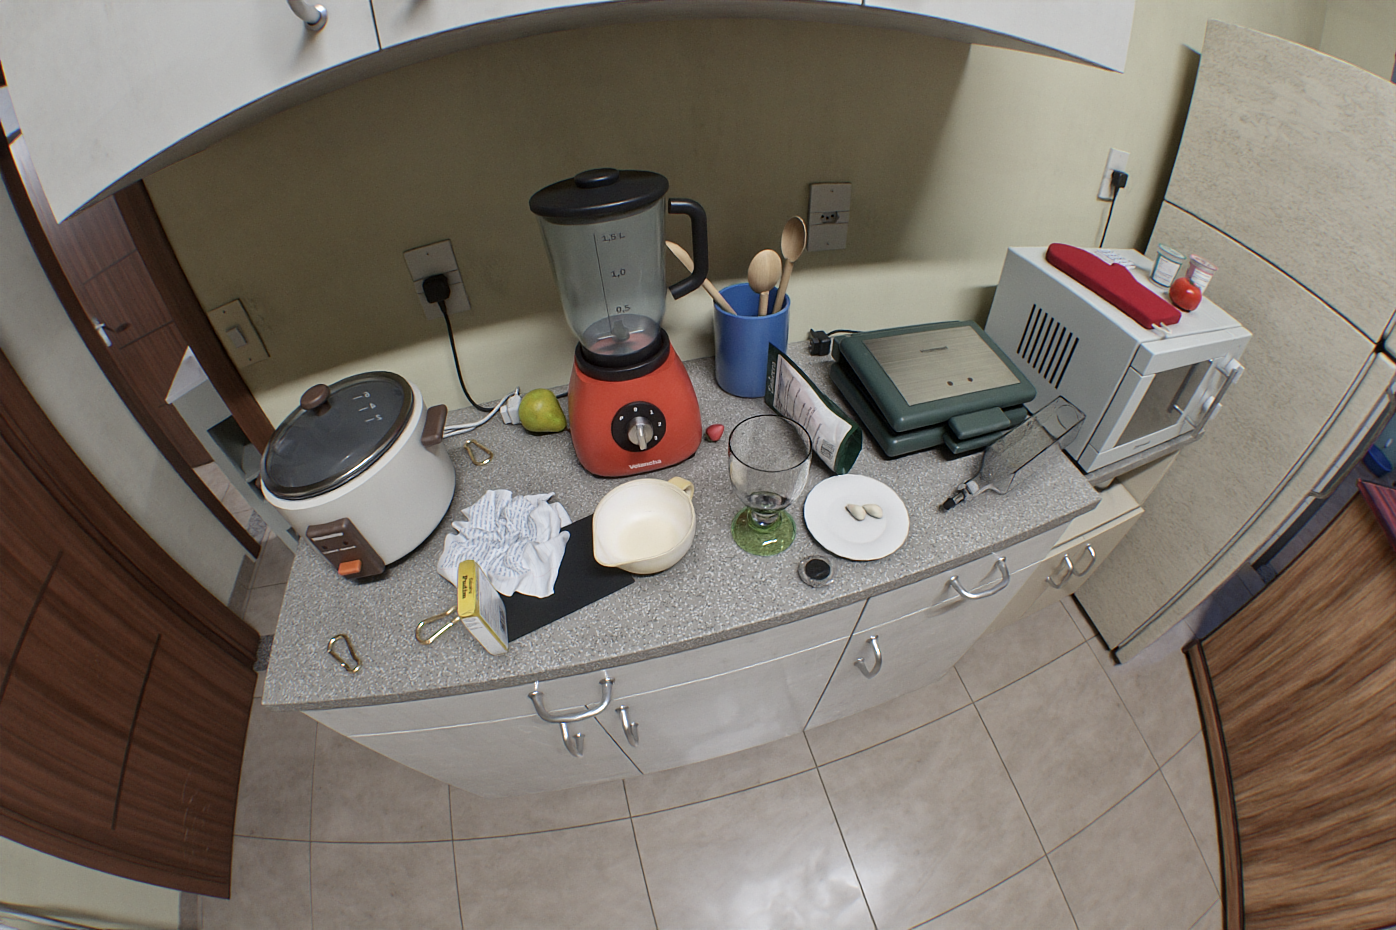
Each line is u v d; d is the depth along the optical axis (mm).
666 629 542
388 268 649
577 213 450
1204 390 681
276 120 442
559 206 455
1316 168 396
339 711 524
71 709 508
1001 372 699
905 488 668
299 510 467
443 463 631
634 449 662
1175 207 763
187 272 515
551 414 747
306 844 912
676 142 644
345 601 566
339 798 1029
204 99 220
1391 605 417
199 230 485
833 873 935
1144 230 937
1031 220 862
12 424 487
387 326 710
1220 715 915
